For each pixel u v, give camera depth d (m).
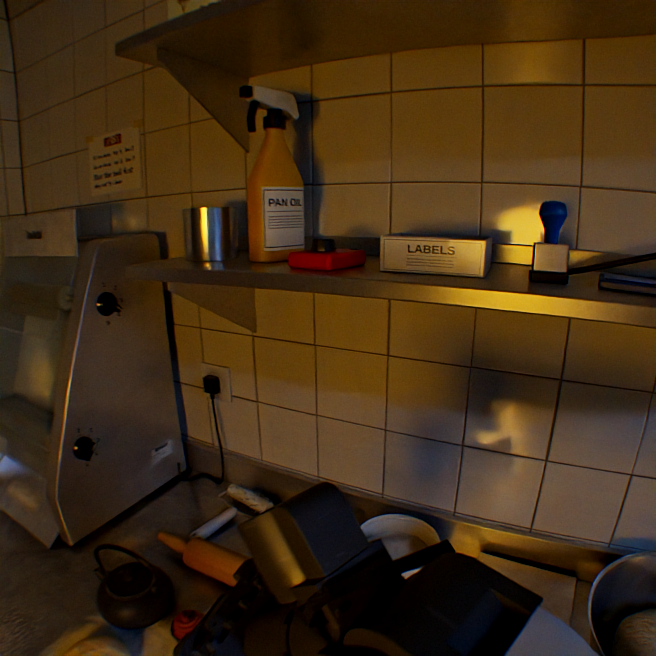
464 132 0.640
